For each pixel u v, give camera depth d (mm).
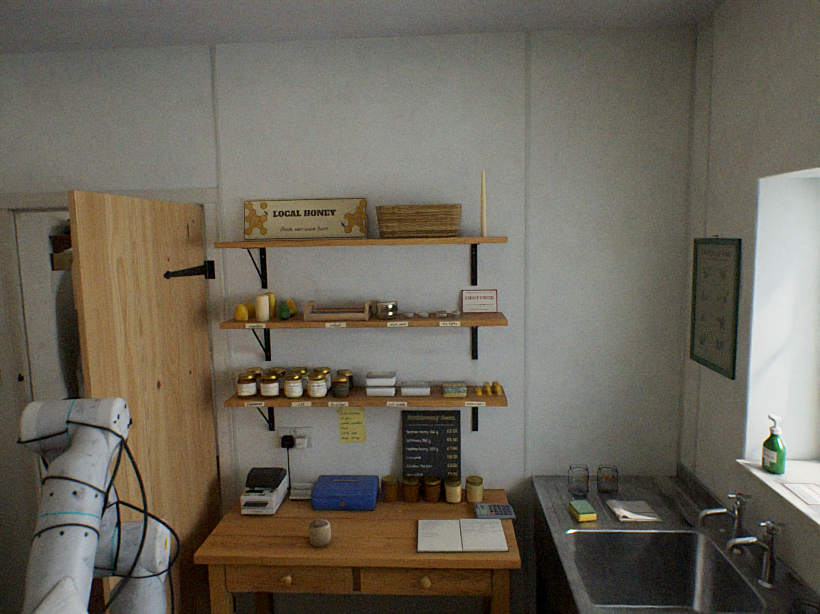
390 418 2455
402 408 2447
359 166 2335
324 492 2280
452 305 2381
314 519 2222
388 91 2292
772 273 1807
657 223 2293
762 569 1640
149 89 2346
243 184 2371
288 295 2416
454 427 2426
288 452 2476
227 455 2511
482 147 2297
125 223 1815
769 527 1615
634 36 2213
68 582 995
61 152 2399
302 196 2363
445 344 2402
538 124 2274
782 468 1751
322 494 2281
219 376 2469
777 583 1649
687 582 1964
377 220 2160
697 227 2211
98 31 2138
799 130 1560
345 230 2335
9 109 2390
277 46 2296
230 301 2434
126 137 2376
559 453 2430
